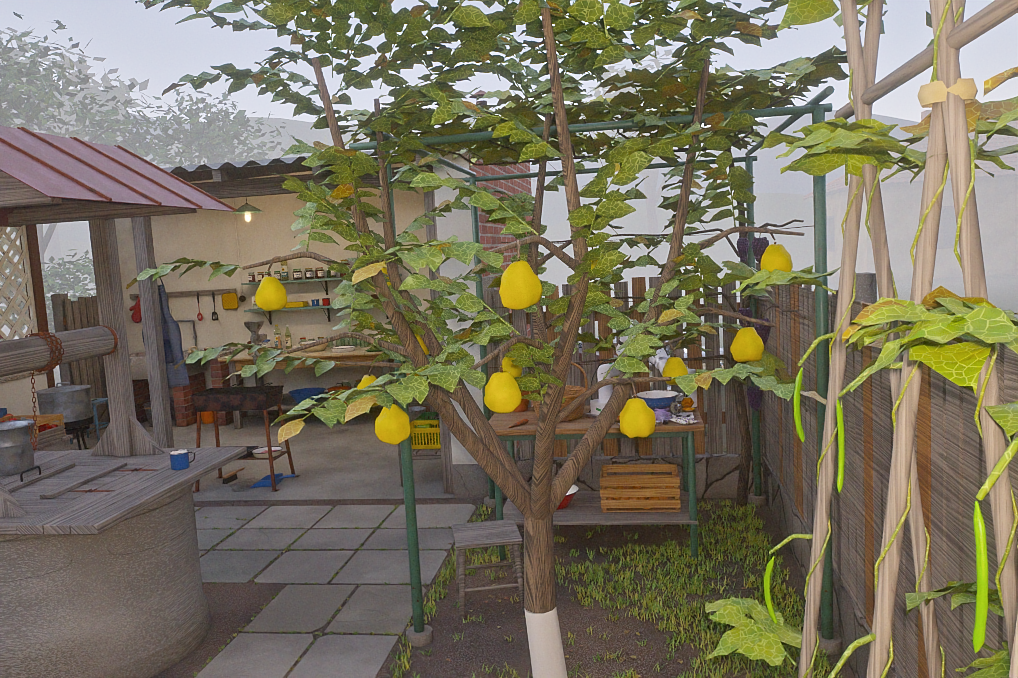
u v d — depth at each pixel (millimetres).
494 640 3752
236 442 8308
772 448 5102
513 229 1838
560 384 2158
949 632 2219
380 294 2204
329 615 4113
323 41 2779
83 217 4192
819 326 3337
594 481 5730
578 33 2006
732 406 5526
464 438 2423
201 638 3910
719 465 5582
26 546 3330
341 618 4072
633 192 2853
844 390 1123
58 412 7944
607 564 4484
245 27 2824
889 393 2663
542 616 2561
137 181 3833
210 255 9577
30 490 3719
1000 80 551
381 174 2759
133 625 3555
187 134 16509
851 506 3213
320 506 5954
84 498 3531
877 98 1286
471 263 5741
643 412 2013
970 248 995
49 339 3730
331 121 2181
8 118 13519
